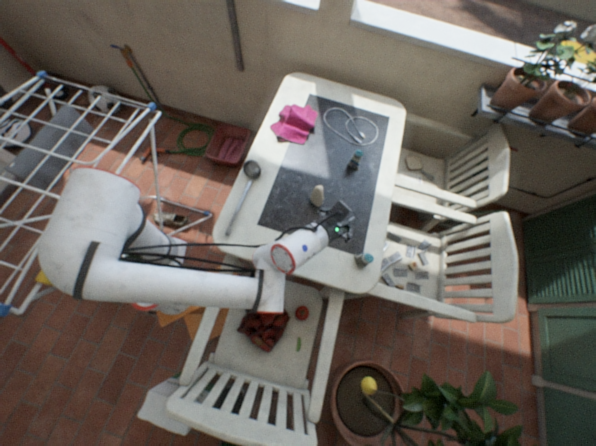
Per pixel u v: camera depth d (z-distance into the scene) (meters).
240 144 1.915
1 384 1.248
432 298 1.183
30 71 1.763
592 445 1.105
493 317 0.885
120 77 1.800
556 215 1.625
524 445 1.344
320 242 0.562
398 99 1.319
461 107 1.254
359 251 0.914
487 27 2.919
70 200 0.393
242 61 1.373
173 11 1.233
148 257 0.678
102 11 1.344
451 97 1.222
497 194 1.050
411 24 1.057
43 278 0.633
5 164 1.522
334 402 1.130
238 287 0.519
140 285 0.423
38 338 1.341
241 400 1.305
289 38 1.193
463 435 0.688
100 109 1.828
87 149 1.818
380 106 1.212
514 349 1.535
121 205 0.440
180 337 1.405
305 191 0.991
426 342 1.508
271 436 0.662
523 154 1.396
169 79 1.677
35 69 1.903
